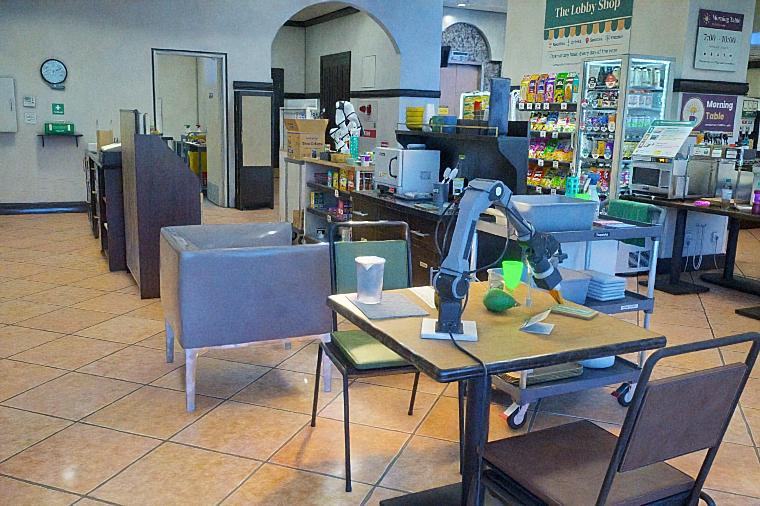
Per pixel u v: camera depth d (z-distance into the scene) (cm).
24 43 819.6
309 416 305.3
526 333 193.7
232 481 249.7
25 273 551.6
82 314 446.4
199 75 1296.1
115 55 864.3
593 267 365.7
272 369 360.5
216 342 303.7
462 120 367.4
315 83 1355.6
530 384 305.3
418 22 1032.7
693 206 509.0
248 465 261.4
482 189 188.6
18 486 242.5
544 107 660.3
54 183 862.2
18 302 469.5
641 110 623.3
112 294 496.5
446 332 188.1
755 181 494.3
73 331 412.0
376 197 394.4
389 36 1027.9
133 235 503.5
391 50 1057.9
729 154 502.5
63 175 864.9
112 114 875.8
